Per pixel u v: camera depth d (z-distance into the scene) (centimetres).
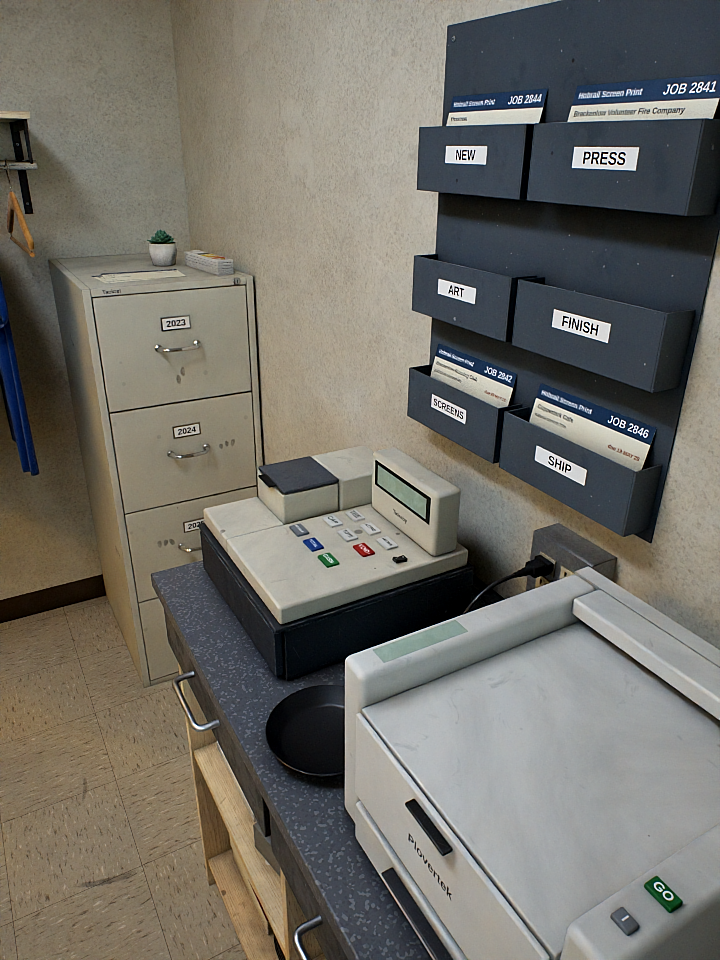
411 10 115.7
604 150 82.0
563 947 49.1
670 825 59.9
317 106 149.4
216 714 110.5
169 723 220.4
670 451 88.7
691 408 85.2
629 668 78.3
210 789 143.5
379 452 122.0
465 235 115.0
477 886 56.5
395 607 110.7
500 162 97.5
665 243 83.2
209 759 149.7
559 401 103.5
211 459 214.3
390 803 68.7
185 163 233.9
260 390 215.2
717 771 65.2
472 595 126.5
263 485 127.8
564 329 93.5
